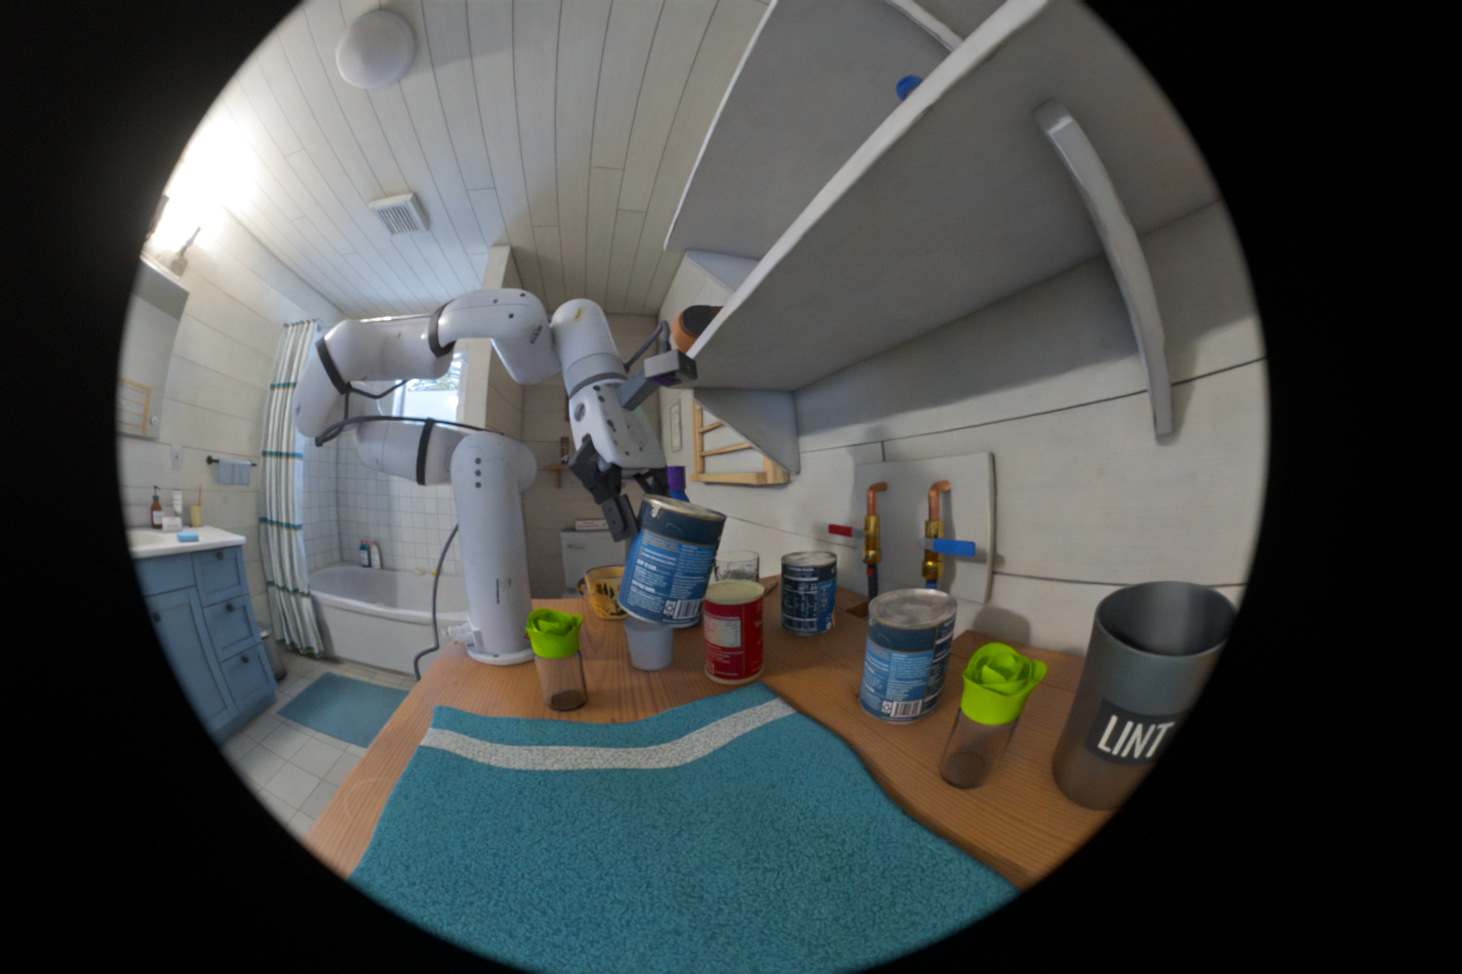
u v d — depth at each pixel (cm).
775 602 55.2
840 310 36.0
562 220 136.2
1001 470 30.3
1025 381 26.9
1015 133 8.6
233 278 48.4
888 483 47.5
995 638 25.7
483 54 46.0
